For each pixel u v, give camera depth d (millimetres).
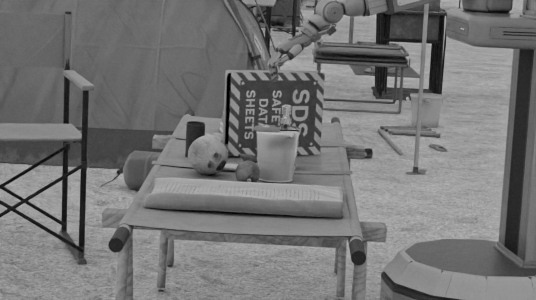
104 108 6930
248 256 5275
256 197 3496
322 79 4370
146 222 3326
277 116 4333
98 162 6918
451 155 7821
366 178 6995
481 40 4026
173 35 7000
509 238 4383
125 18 7051
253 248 5406
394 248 5520
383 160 7546
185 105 6918
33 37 5320
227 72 4300
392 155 7715
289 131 3997
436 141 8301
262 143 3915
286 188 3734
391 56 9695
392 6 4073
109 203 6104
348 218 3475
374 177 7033
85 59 6975
